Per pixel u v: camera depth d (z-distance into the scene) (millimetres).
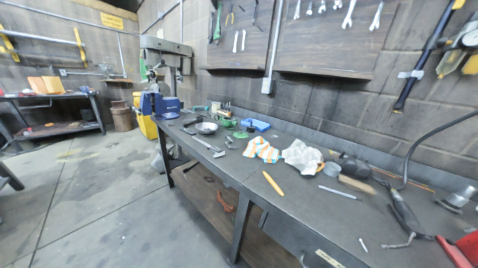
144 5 2042
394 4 409
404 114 487
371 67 511
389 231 272
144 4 2032
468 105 366
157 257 751
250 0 788
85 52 2021
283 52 759
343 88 624
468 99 362
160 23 1773
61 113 2025
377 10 444
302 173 472
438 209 342
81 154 1594
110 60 2343
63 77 1911
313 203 350
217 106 1192
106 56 2272
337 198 372
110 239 790
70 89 2026
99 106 2450
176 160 1751
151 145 2100
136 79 2848
